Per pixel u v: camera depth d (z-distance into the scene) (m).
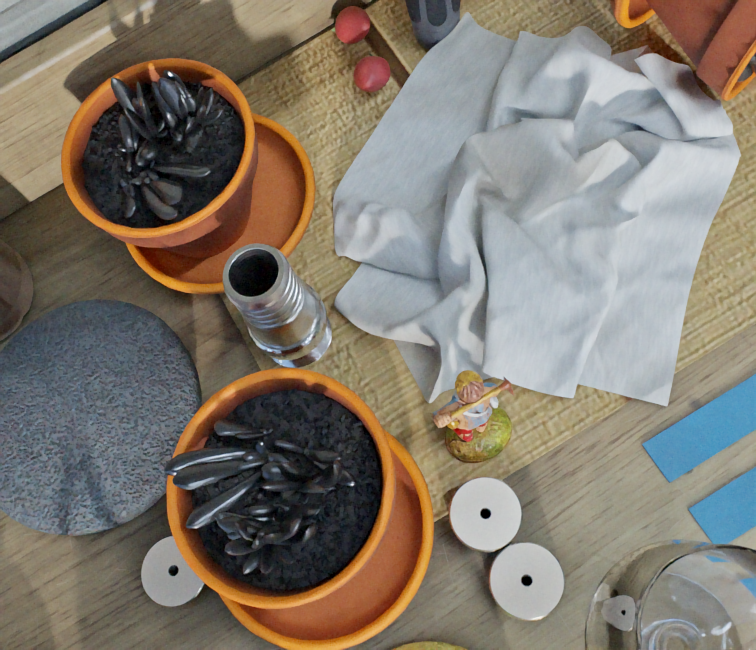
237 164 0.509
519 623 0.479
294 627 0.488
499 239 0.524
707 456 0.491
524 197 0.542
